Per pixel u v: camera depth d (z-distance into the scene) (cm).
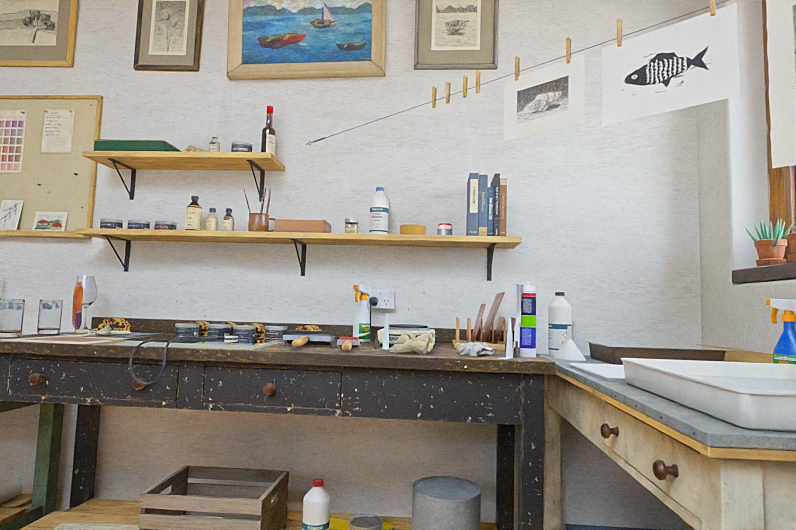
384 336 168.9
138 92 230.6
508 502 192.6
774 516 75.3
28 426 220.4
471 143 217.8
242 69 223.7
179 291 220.9
